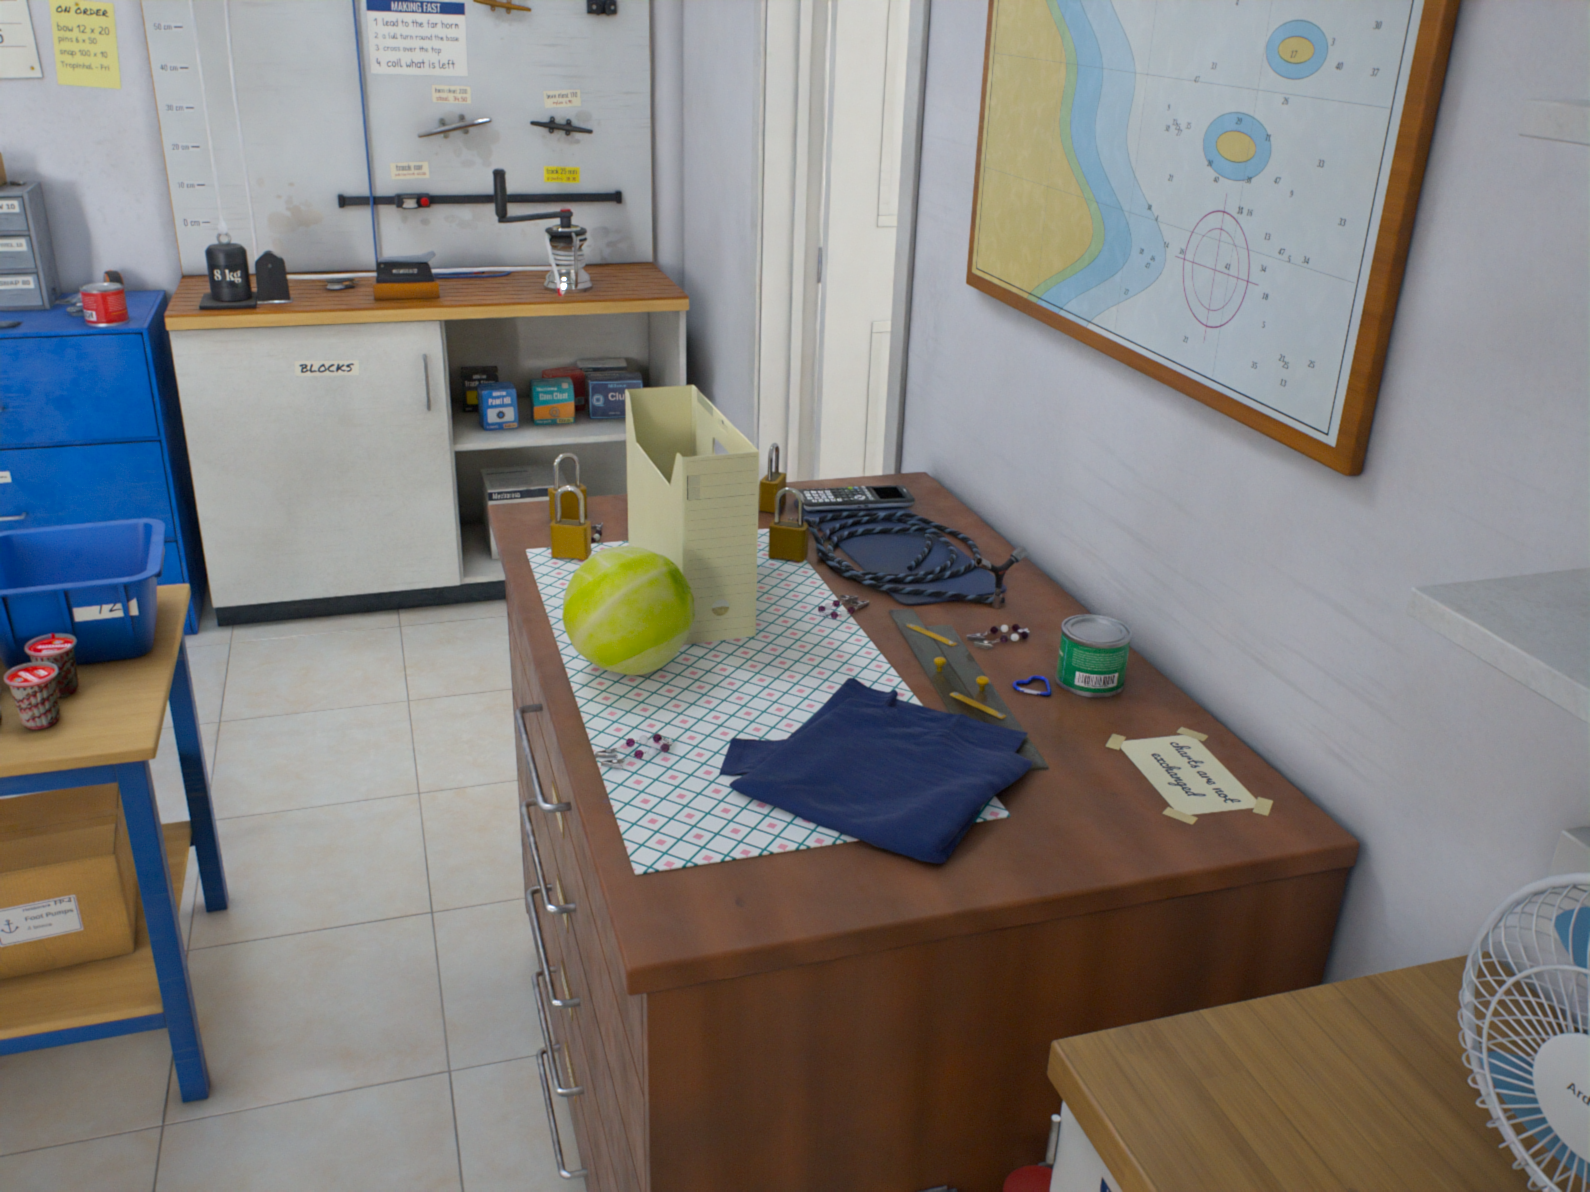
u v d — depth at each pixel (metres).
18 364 3.406
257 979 2.535
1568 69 1.134
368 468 3.752
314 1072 2.328
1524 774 1.250
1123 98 1.741
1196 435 1.697
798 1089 1.368
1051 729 1.654
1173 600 1.782
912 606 1.966
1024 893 1.354
